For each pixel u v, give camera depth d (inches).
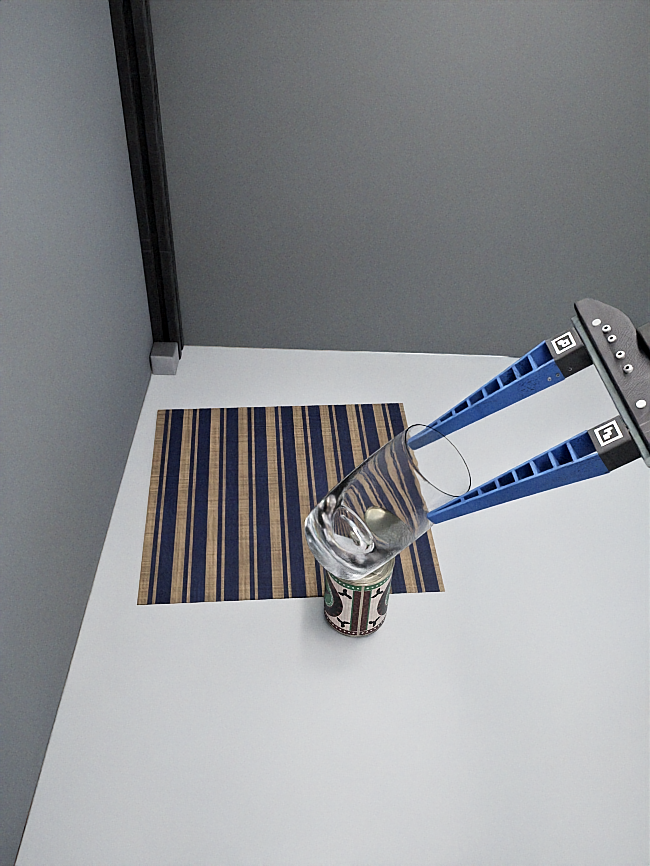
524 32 40.95
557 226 47.78
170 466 45.59
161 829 31.45
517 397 24.10
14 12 27.63
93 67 36.93
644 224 47.58
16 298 28.69
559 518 43.65
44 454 32.16
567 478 21.64
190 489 44.36
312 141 44.79
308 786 32.82
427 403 50.25
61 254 33.38
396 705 35.49
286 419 48.70
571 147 44.71
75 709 34.96
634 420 20.55
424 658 37.22
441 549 41.89
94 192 37.77
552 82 42.50
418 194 46.67
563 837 31.63
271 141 44.84
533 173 45.72
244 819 31.81
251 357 53.13
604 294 50.69
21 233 28.95
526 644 37.91
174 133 44.66
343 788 32.79
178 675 36.27
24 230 29.22
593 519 43.66
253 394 50.43
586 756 34.04
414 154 45.15
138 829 31.43
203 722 34.68
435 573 40.65
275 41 41.47
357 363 52.97
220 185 46.56
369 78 42.56
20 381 29.34
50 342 32.41
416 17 40.61
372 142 44.76
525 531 42.92
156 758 33.49
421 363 53.15
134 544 41.59
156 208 45.85
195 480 44.86
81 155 35.61
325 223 47.96
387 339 53.22
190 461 45.92
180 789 32.59
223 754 33.69
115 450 43.28
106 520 41.93
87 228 36.87
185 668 36.53
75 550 36.73
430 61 41.95
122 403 44.44
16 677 29.96
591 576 40.88
